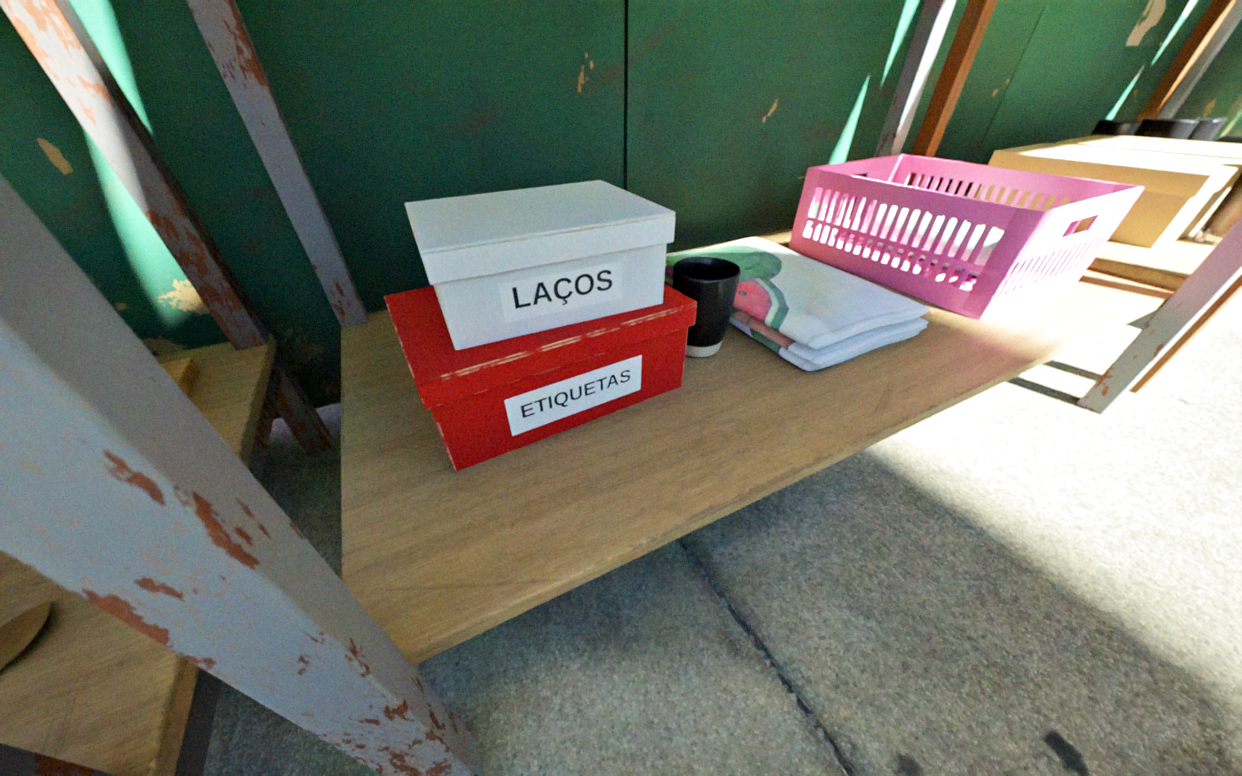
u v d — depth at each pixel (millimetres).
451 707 410
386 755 245
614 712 404
